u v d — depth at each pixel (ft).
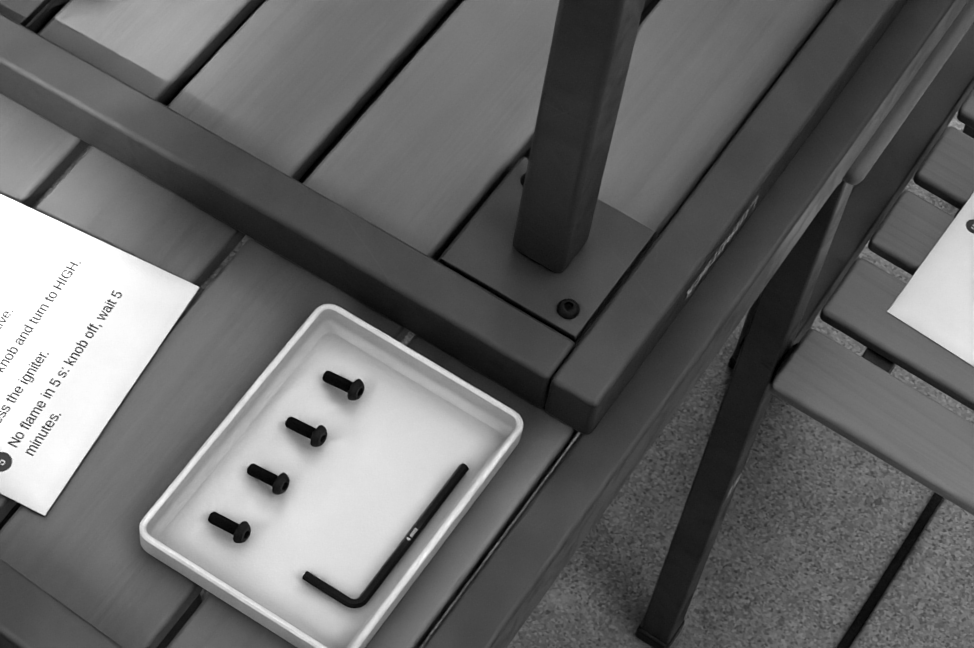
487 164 3.865
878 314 4.994
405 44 3.962
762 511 6.402
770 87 3.984
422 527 3.612
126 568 3.580
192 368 3.732
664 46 3.996
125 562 3.584
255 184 3.763
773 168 3.858
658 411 3.755
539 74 3.951
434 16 4.000
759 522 6.387
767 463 6.465
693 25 4.021
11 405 3.676
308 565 3.588
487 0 4.012
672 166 3.890
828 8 4.065
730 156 3.851
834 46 3.967
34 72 3.830
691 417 6.509
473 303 3.696
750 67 3.991
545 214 3.619
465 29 3.981
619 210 3.845
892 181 5.194
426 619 3.579
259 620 3.530
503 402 3.744
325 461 3.663
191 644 3.535
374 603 3.569
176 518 3.606
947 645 6.273
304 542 3.603
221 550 3.588
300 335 3.707
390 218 3.808
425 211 3.818
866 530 6.400
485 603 3.592
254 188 3.759
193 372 3.729
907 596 6.326
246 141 3.853
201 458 3.611
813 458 6.482
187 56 3.919
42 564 3.573
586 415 3.669
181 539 3.591
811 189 3.956
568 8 3.209
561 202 3.571
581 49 3.262
